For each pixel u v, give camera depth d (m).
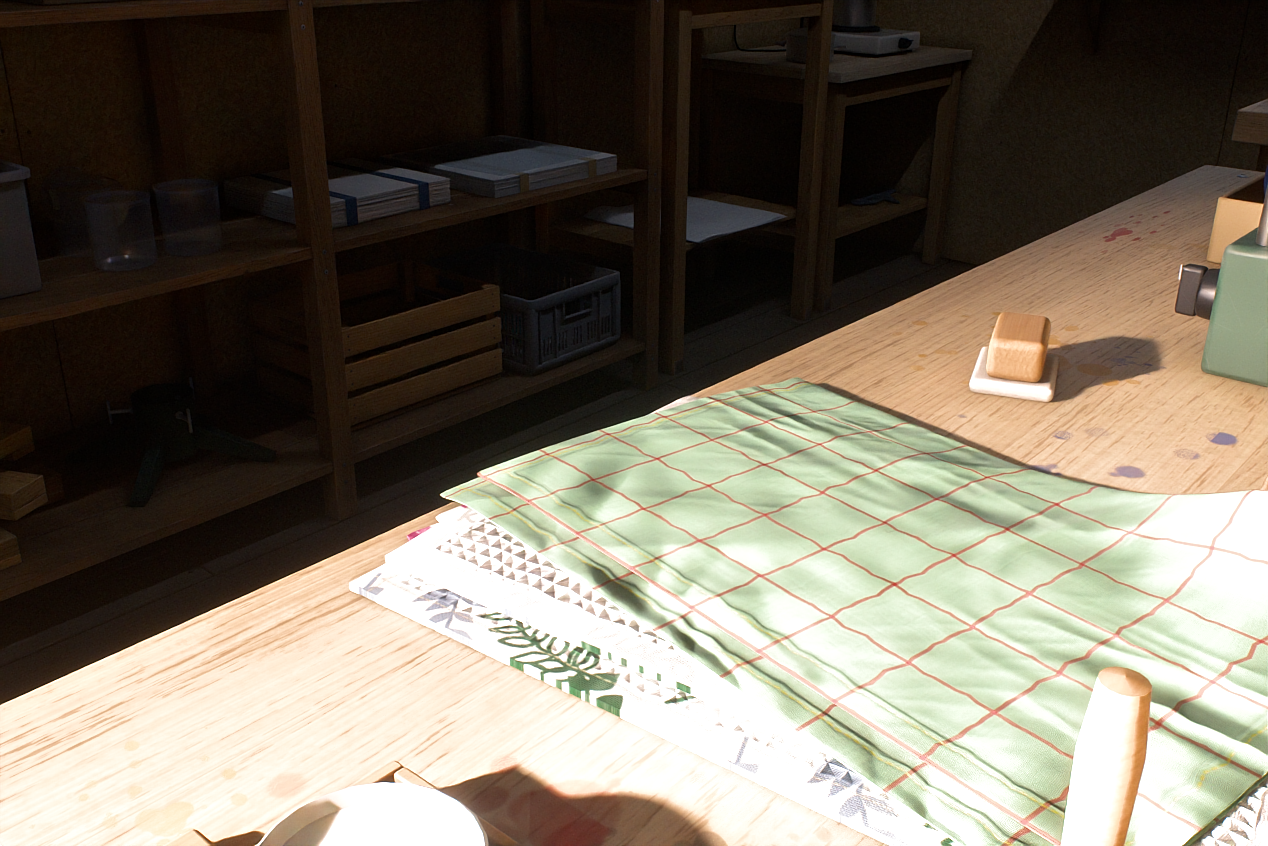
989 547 0.390
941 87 3.681
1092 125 3.494
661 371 2.964
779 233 3.436
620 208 3.213
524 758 0.306
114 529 1.955
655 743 0.312
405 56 2.686
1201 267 0.591
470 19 2.797
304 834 0.257
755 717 0.312
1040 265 0.732
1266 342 0.540
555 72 2.955
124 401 2.390
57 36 2.113
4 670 1.802
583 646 0.344
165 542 2.164
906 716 0.308
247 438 2.290
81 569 1.874
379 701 0.328
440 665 0.343
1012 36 3.570
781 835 0.282
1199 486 0.454
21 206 1.741
